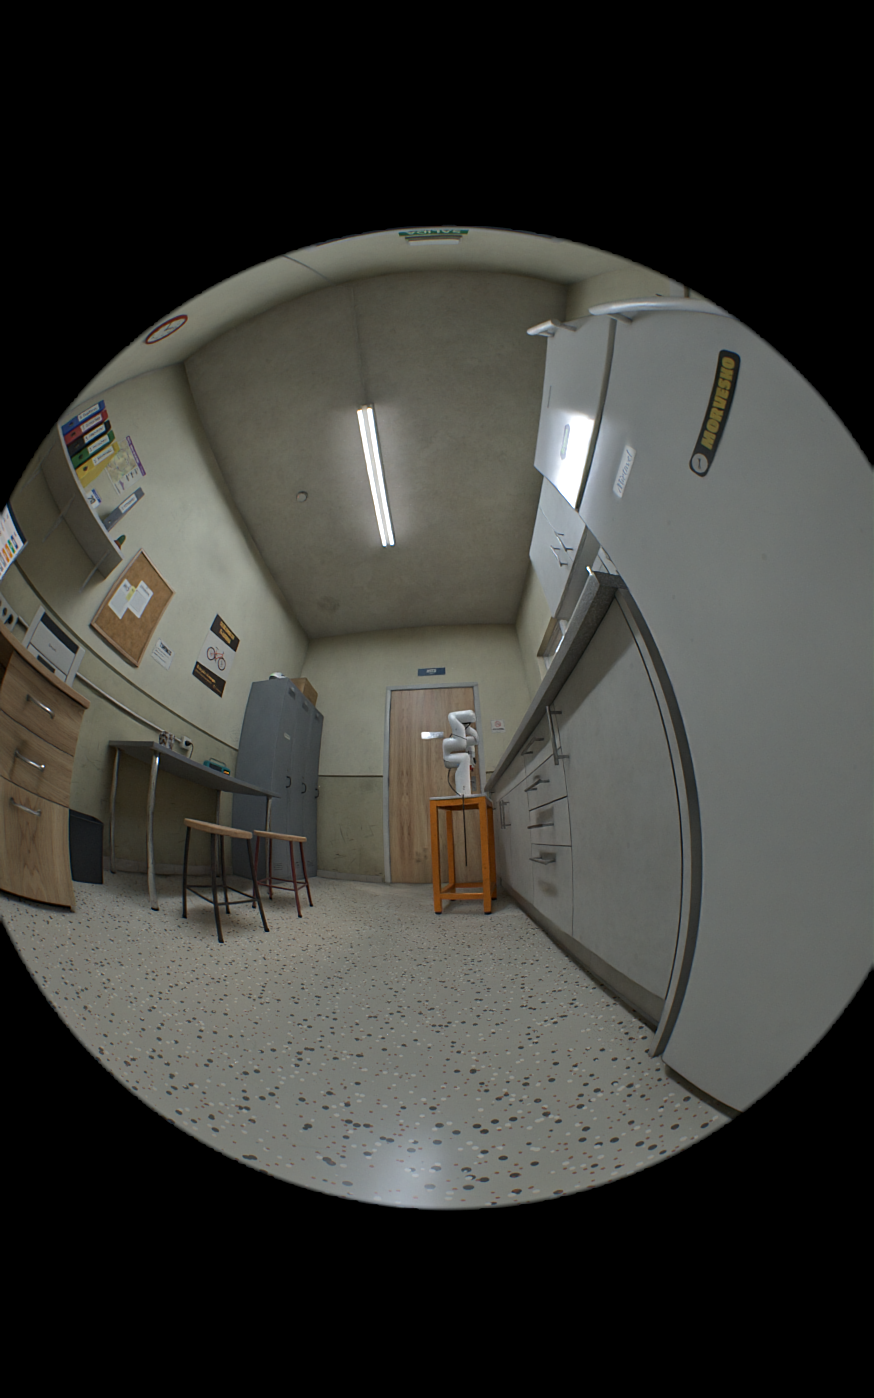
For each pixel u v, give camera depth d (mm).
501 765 1609
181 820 1237
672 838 296
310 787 2671
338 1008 385
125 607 718
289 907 1215
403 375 816
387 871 2531
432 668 3394
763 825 126
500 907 1488
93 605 451
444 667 3396
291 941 756
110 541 346
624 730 458
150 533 727
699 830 258
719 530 144
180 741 1339
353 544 2359
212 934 545
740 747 174
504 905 1525
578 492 424
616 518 334
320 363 545
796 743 97
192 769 1002
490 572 2835
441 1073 186
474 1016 396
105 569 441
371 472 1584
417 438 1391
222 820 1712
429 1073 186
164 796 1117
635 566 328
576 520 928
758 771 145
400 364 713
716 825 197
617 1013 271
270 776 1984
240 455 1079
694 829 260
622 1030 205
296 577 2611
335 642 3604
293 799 2291
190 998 164
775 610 106
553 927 882
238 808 1870
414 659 3454
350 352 520
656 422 133
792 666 98
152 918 388
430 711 3192
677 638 271
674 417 99
